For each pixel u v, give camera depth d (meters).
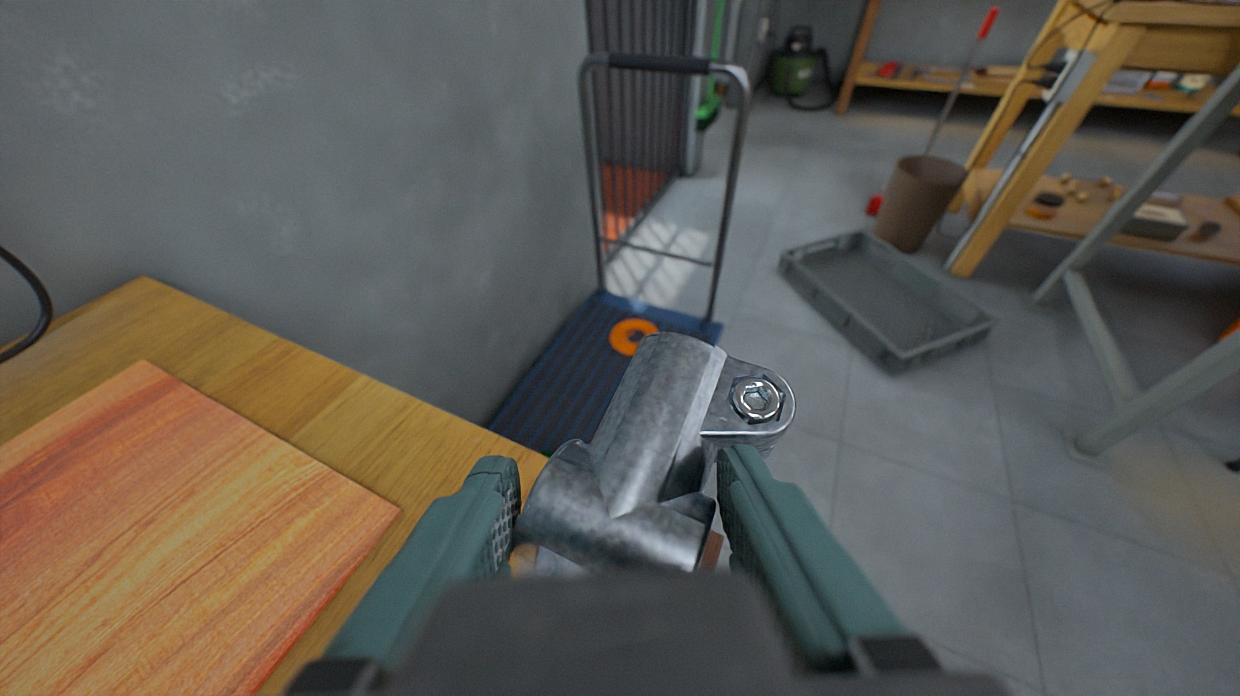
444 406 0.963
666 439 0.130
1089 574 0.898
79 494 0.268
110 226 0.416
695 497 0.128
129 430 0.302
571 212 1.234
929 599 0.879
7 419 0.317
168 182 0.445
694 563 0.110
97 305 0.413
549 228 1.151
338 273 0.644
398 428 0.298
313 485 0.266
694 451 0.133
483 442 0.287
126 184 0.417
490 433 0.292
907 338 1.387
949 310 1.462
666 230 1.924
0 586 0.231
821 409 1.218
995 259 1.675
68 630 0.215
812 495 1.044
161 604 0.222
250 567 0.233
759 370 0.145
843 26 3.026
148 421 0.306
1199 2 0.956
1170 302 1.465
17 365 0.358
